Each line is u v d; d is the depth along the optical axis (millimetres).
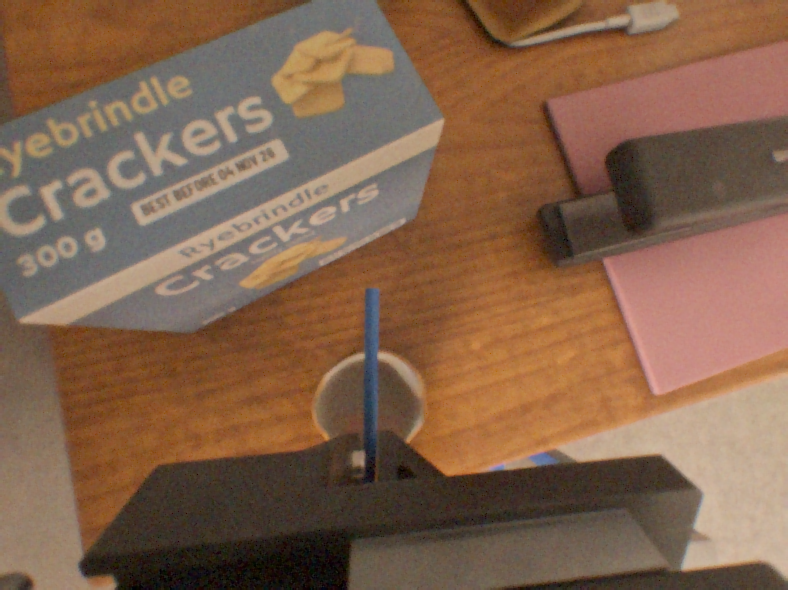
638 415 155
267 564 52
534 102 169
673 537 52
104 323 95
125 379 139
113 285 80
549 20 167
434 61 167
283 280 141
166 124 81
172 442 138
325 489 52
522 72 171
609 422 153
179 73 83
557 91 171
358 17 89
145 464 136
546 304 157
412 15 169
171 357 141
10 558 194
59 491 230
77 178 78
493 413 149
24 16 153
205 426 139
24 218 76
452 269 156
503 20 167
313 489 52
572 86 172
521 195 163
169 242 78
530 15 166
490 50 171
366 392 92
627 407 155
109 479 134
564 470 54
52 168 78
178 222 79
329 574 50
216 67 84
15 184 77
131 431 137
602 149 165
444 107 165
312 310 148
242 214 81
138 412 138
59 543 222
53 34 153
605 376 156
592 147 164
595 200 146
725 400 1047
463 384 150
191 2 160
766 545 1004
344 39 88
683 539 53
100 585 131
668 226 102
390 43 89
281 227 96
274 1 164
